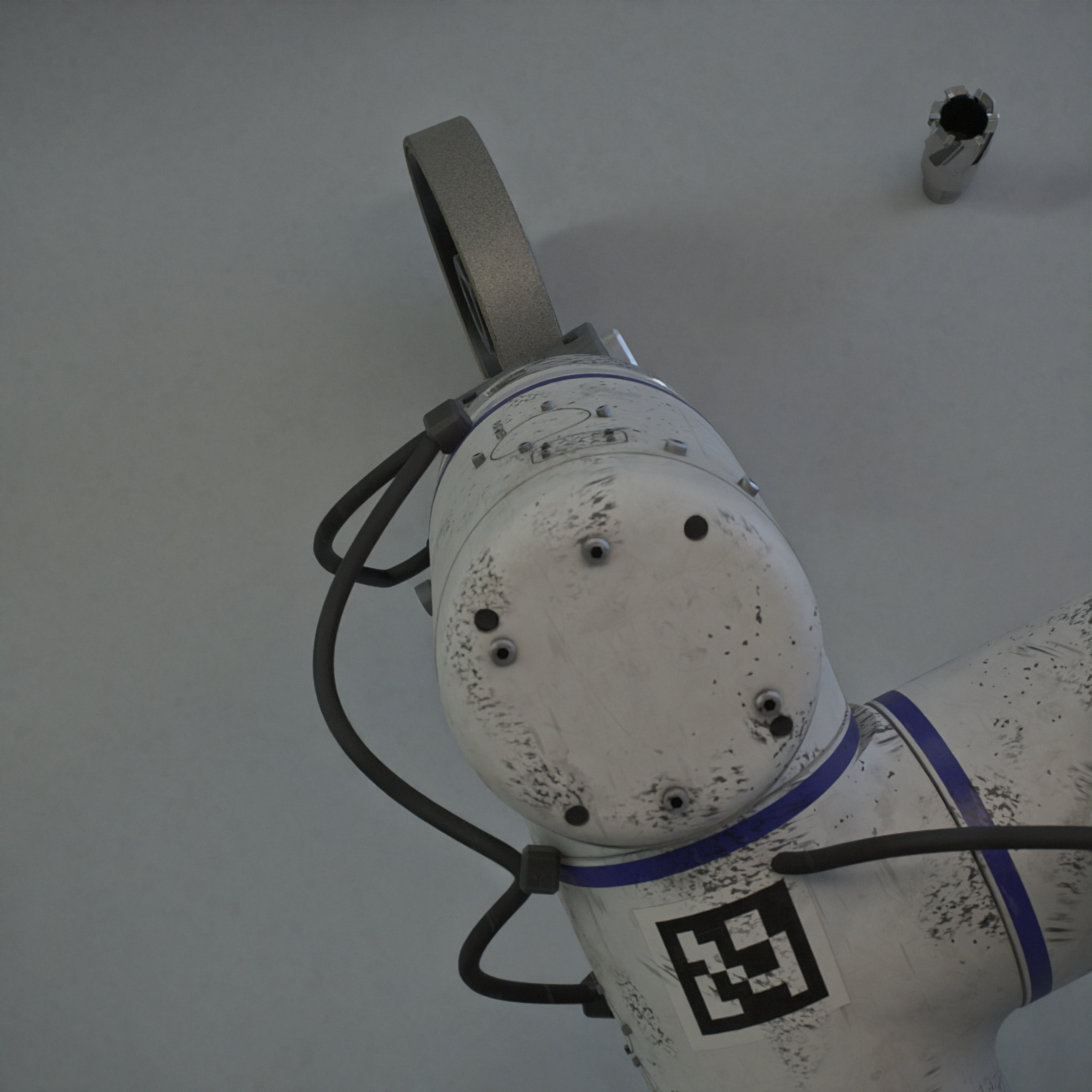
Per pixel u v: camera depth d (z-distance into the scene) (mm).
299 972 1000
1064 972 666
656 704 582
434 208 1039
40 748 1029
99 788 1023
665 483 575
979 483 1047
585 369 714
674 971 642
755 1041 644
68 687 1036
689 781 588
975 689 671
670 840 599
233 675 1035
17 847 1018
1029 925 649
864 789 650
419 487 1055
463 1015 993
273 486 1057
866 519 1044
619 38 1109
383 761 1023
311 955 1002
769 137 1094
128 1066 992
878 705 685
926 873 644
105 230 1092
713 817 594
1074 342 1063
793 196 1086
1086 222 1078
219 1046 993
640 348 1069
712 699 583
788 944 636
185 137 1103
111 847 1017
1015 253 1075
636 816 590
